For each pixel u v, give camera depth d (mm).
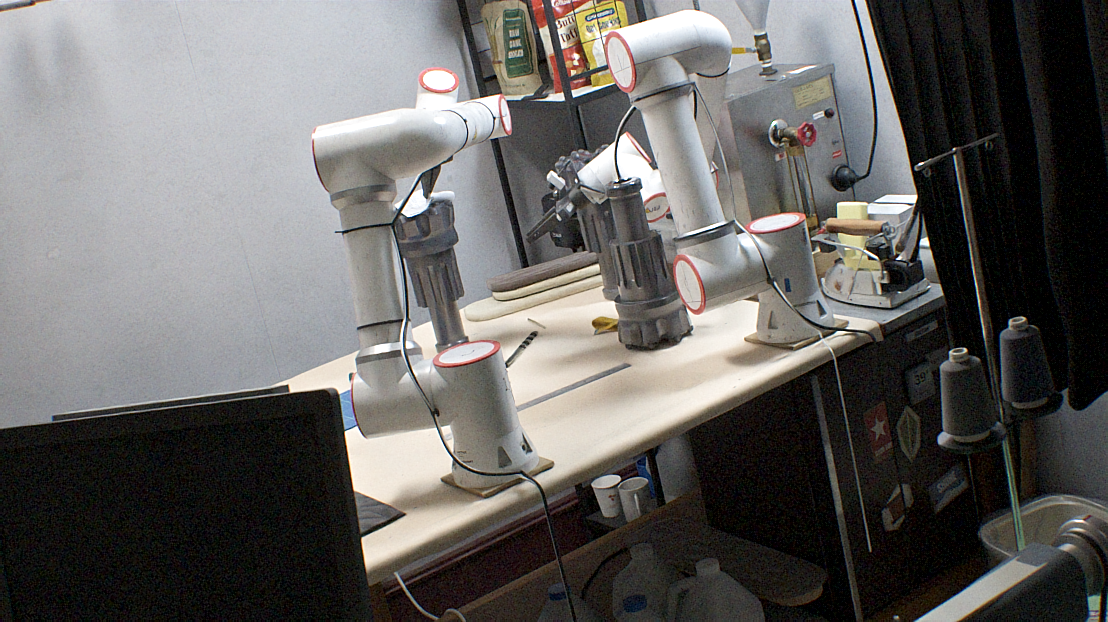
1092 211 2574
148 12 3885
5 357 3784
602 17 4121
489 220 4453
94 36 3820
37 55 3752
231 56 4011
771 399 3417
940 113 2697
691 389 3131
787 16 3778
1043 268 2677
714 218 3155
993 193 2677
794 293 3209
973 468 3596
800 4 3730
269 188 4101
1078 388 2639
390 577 4399
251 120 4057
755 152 3536
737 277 3154
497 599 3996
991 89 2588
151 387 3987
